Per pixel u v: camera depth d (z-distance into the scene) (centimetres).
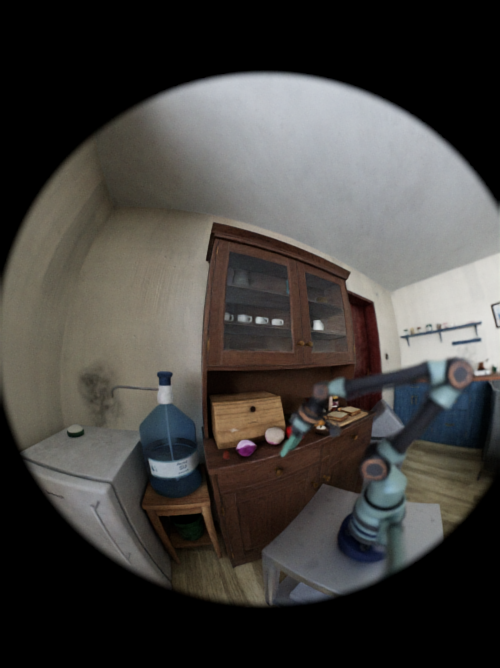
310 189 78.9
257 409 68.7
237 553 33.9
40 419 23.7
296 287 88.8
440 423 108.3
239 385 90.3
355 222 103.4
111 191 51.6
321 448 63.0
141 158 39.7
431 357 160.9
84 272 56.6
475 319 98.4
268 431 60.5
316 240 133.8
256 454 52.2
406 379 23.0
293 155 54.5
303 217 106.4
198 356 84.9
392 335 203.1
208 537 42.7
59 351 44.7
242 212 101.8
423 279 167.2
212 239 74.1
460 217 50.8
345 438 70.8
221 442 54.9
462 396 89.4
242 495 44.0
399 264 148.5
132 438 51.7
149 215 78.7
